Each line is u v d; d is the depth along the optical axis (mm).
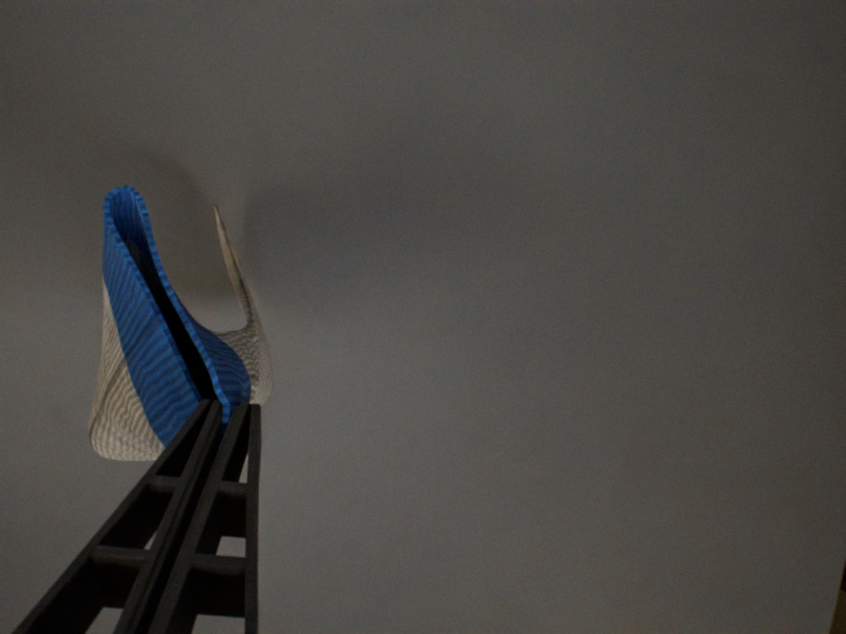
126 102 386
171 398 148
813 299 579
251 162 412
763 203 548
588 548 532
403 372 462
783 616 613
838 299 588
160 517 121
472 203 464
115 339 169
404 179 446
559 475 514
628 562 547
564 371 505
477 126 458
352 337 447
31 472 393
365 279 445
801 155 555
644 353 527
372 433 460
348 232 438
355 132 431
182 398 145
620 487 535
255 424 131
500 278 478
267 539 444
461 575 496
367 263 444
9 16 362
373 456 462
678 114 511
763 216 550
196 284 410
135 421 165
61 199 381
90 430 202
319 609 462
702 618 581
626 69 491
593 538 532
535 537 514
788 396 583
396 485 470
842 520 624
